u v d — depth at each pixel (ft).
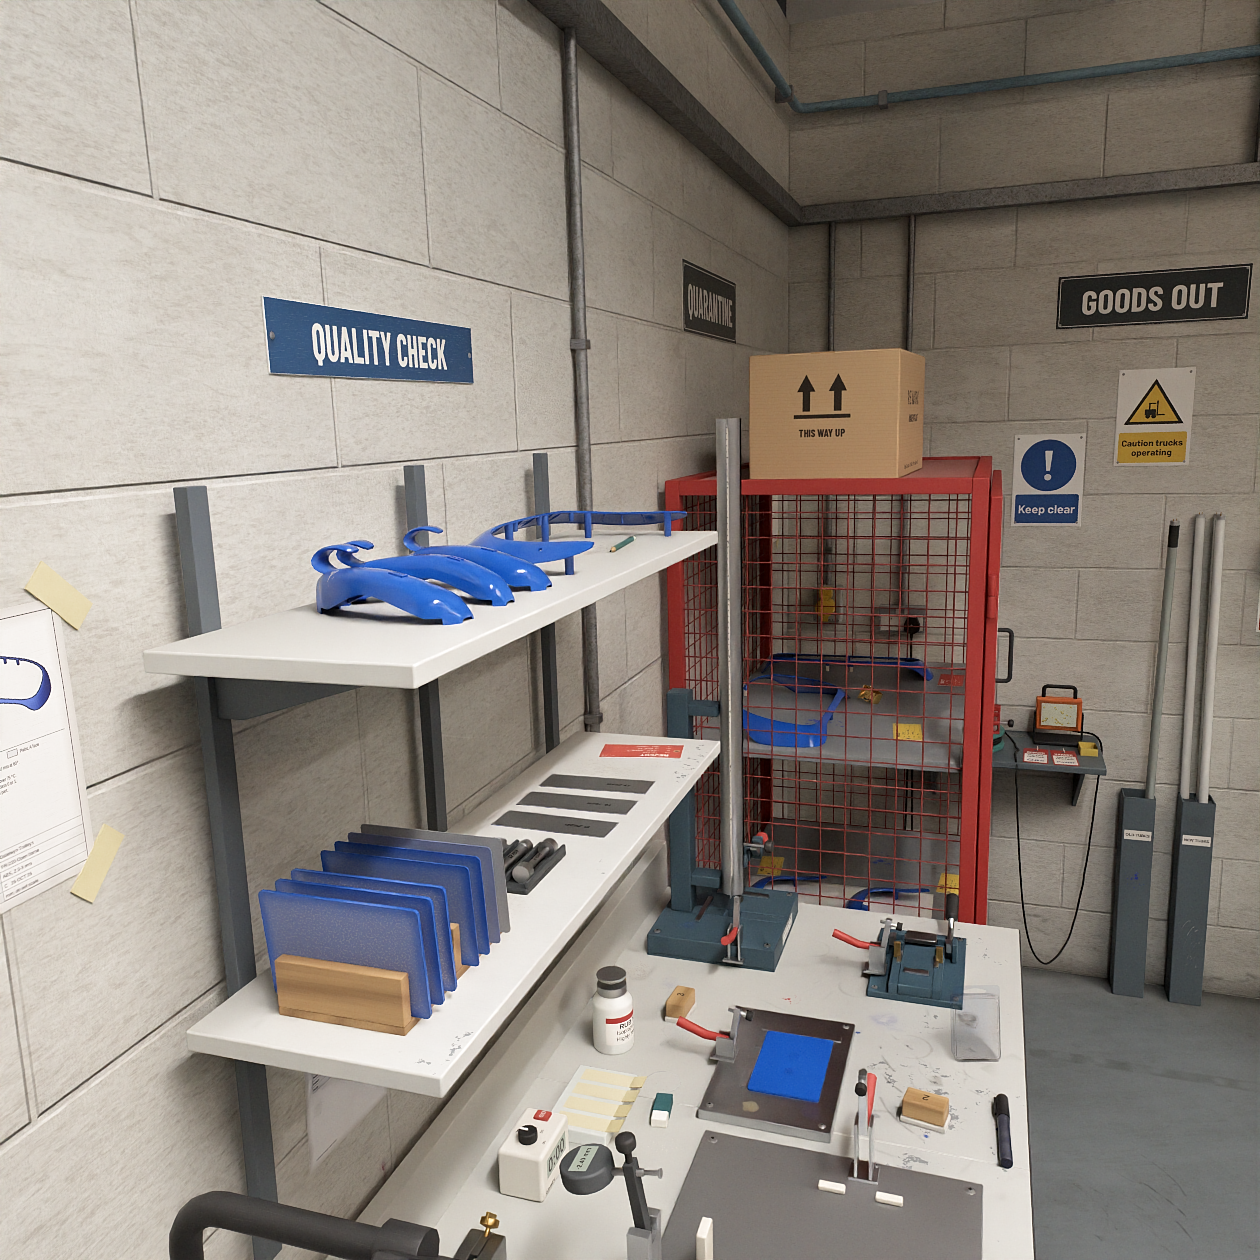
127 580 2.805
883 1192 4.293
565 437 5.600
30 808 2.546
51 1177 2.657
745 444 9.624
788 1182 4.359
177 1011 3.042
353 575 3.012
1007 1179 4.421
